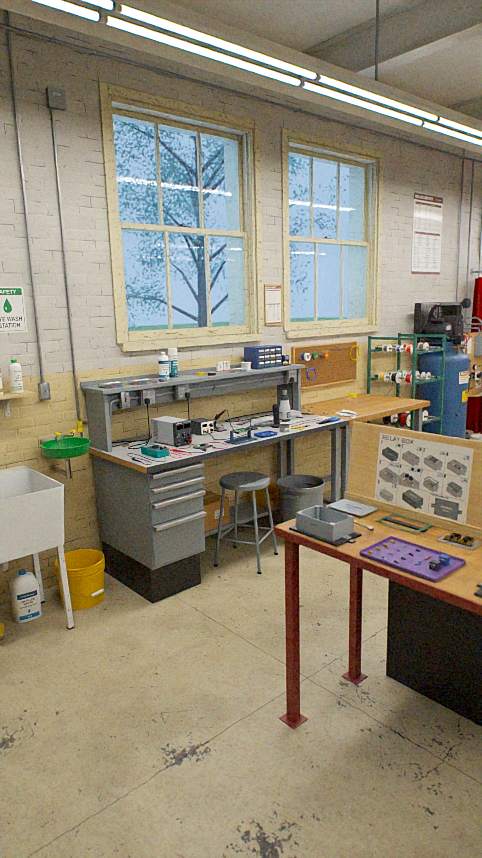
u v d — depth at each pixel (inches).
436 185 239.99
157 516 134.58
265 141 176.73
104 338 150.38
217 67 114.61
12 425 137.73
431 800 82.60
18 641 125.65
